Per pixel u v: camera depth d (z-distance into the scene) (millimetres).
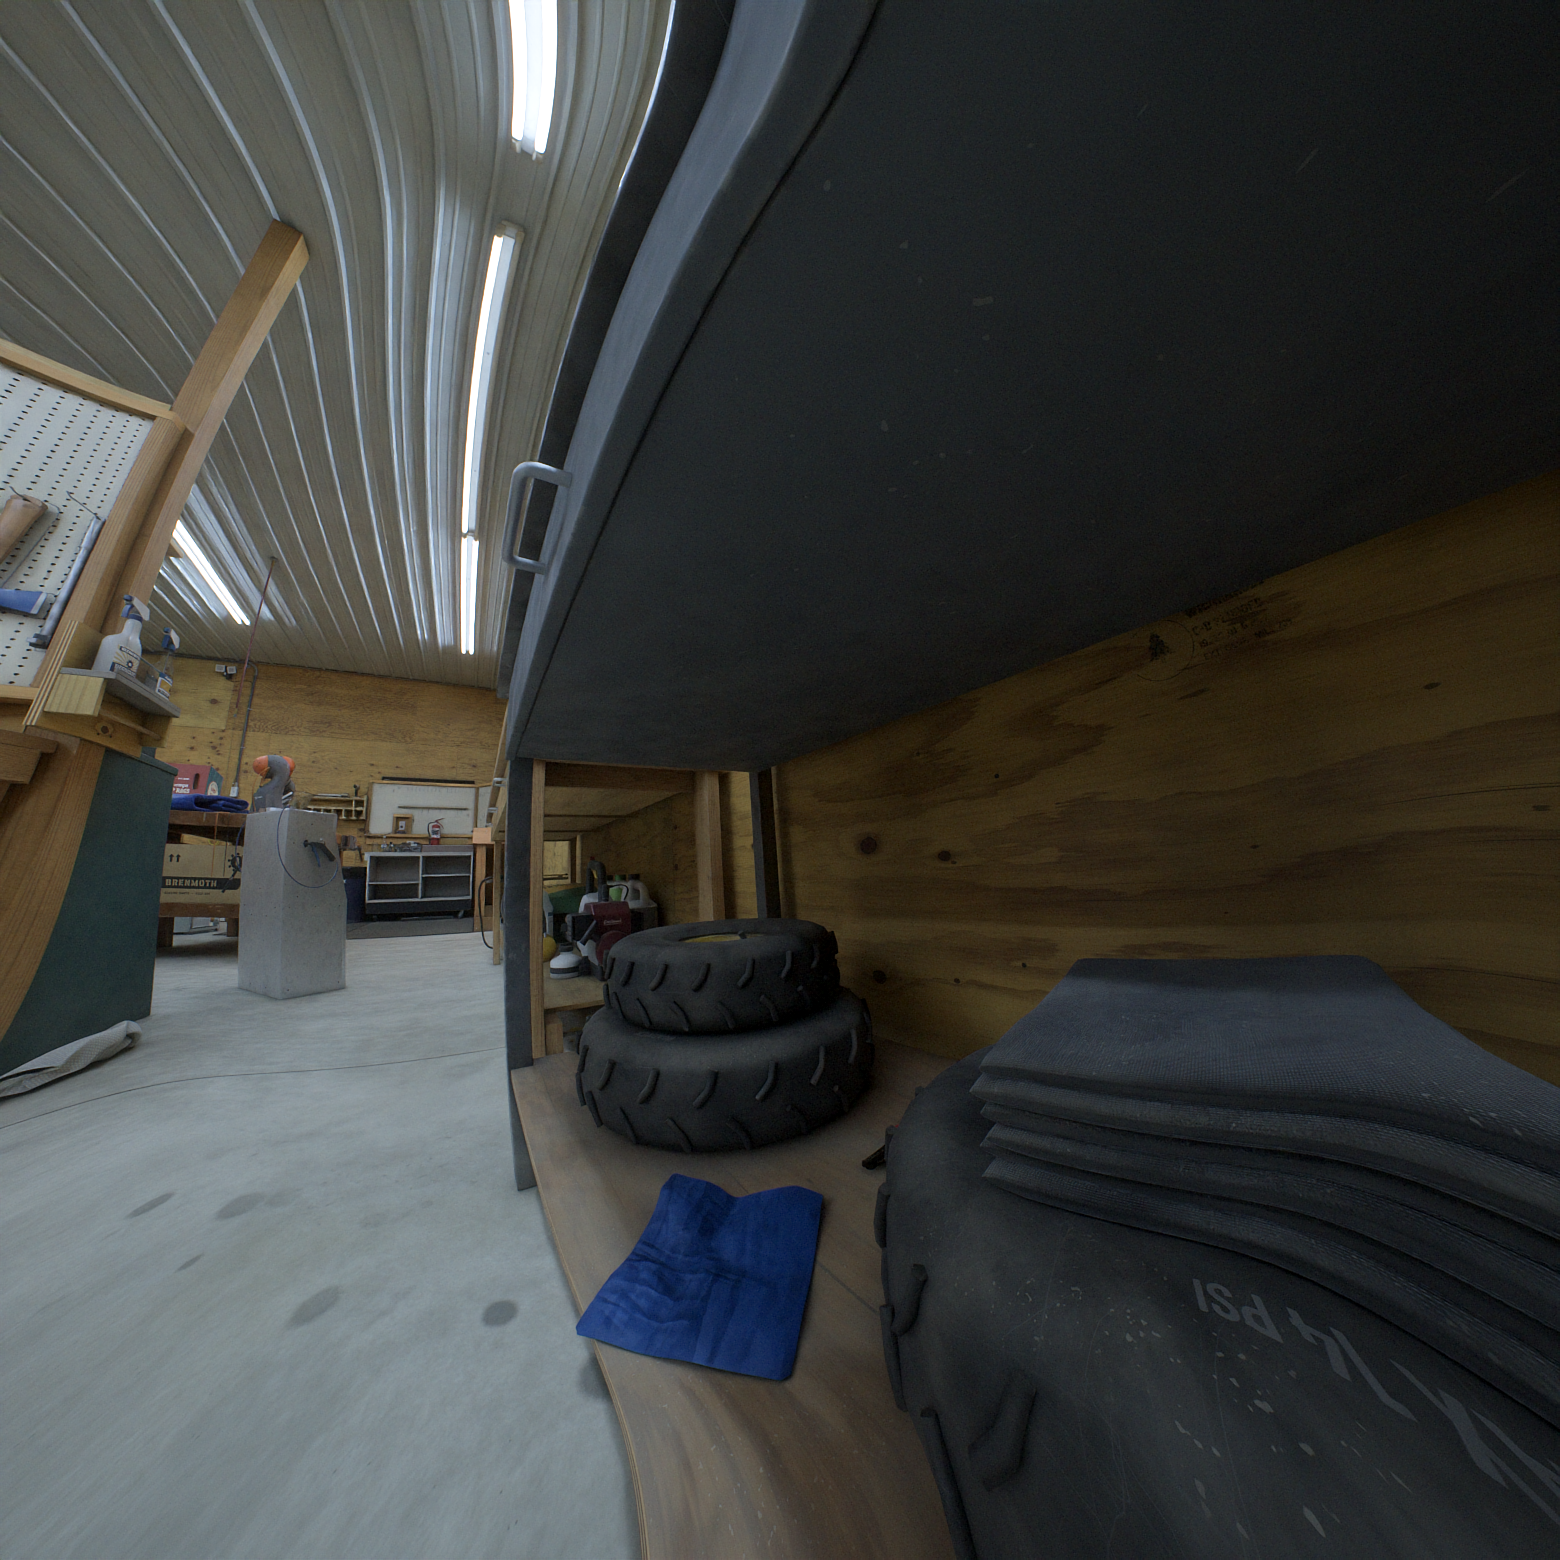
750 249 128
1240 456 209
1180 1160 136
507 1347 339
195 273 1490
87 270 1486
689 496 240
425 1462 257
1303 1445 78
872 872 839
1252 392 169
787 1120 446
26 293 1553
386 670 5789
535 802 1001
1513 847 246
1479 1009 251
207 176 1292
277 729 5034
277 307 1385
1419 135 98
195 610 3712
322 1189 531
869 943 831
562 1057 713
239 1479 265
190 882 2160
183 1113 659
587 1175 404
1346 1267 96
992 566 319
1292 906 364
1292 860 368
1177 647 467
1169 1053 168
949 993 684
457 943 3373
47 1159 567
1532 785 242
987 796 659
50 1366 343
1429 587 283
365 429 2476
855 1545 132
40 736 854
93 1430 302
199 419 1151
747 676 488
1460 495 217
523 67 1113
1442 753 276
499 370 2325
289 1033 1189
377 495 3021
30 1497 286
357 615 4470
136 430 1030
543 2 1030
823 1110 469
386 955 2772
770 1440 162
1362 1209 97
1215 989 230
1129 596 362
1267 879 385
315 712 5343
